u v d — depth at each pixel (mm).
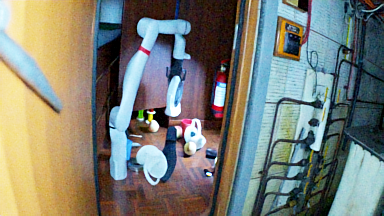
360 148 988
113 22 2703
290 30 858
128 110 1144
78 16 408
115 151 1175
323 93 1054
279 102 942
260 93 859
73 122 441
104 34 1565
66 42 359
